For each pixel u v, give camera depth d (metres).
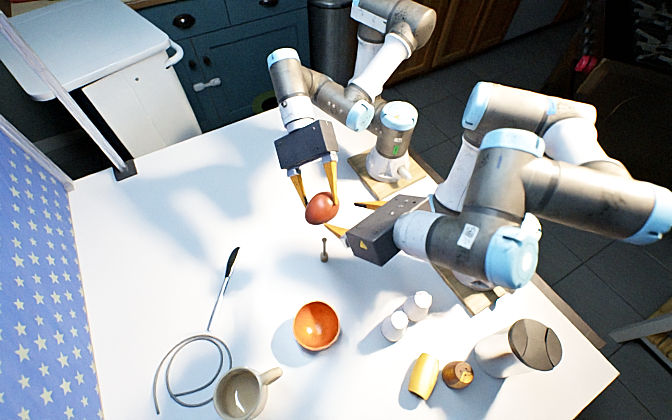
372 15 0.646
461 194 0.584
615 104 1.214
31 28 0.956
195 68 1.618
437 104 2.252
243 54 1.701
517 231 0.305
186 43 1.510
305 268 0.780
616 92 1.183
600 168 0.333
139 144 1.060
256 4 1.540
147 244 0.812
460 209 0.591
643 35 1.184
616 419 1.223
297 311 0.665
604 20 1.243
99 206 0.874
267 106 1.888
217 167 0.957
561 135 0.430
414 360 0.669
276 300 0.736
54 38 0.927
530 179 0.317
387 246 0.416
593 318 1.435
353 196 0.903
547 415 0.617
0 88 1.624
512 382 0.648
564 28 2.861
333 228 0.505
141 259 0.789
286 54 0.585
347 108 0.612
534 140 0.323
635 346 1.371
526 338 0.536
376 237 0.404
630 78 1.132
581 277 1.543
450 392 0.637
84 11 1.017
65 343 0.601
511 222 0.317
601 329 1.408
